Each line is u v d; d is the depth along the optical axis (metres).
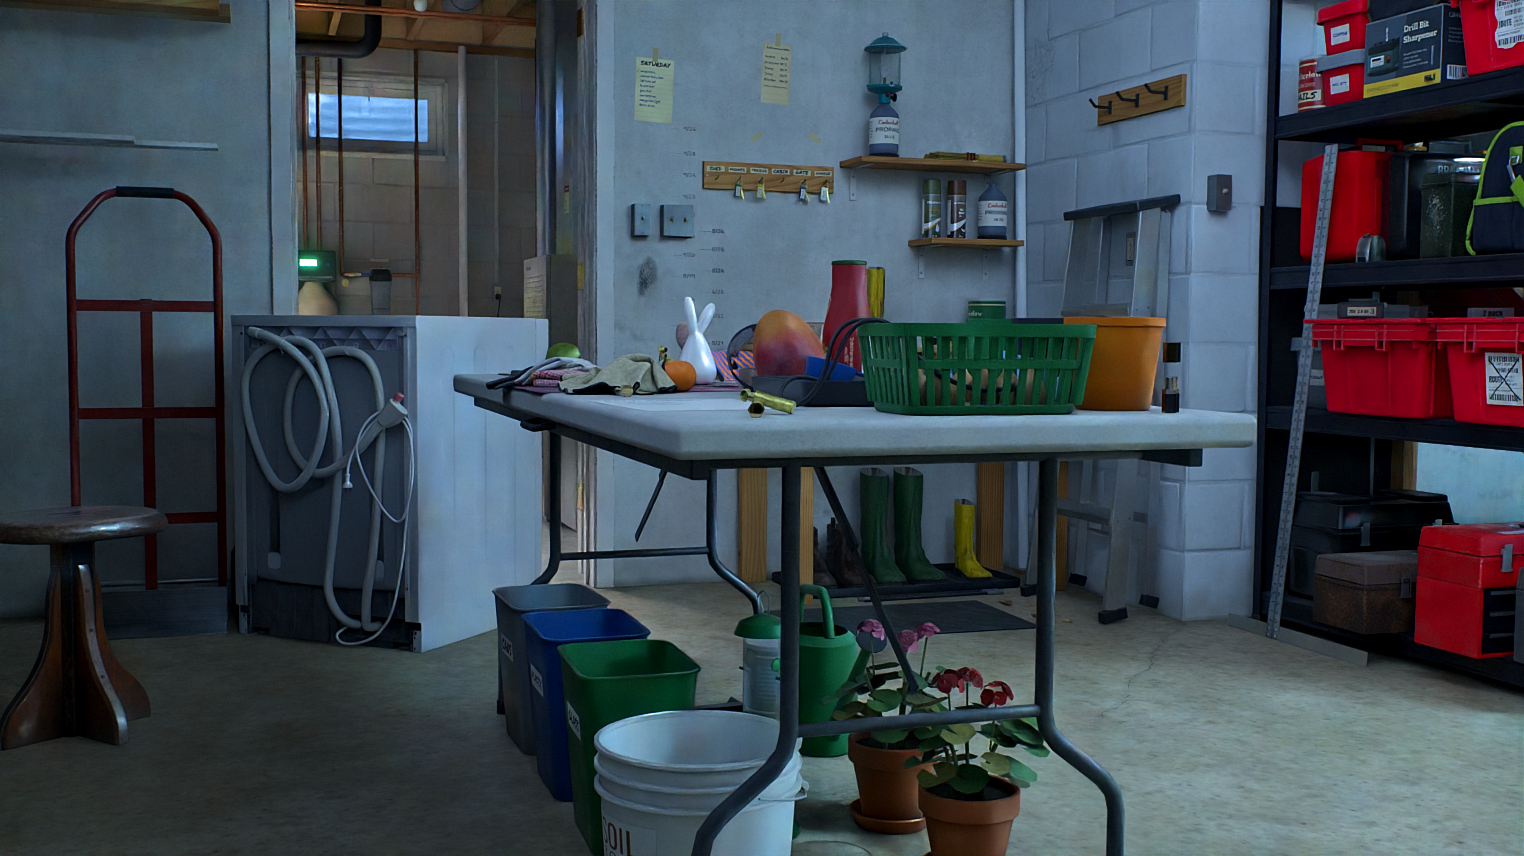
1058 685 3.512
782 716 1.823
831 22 4.947
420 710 3.238
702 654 3.822
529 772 2.789
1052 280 4.983
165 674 3.558
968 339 1.902
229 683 3.472
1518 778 2.796
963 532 5.018
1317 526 4.120
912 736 2.567
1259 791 2.705
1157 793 2.689
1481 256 3.505
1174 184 4.315
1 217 4.171
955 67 5.106
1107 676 3.608
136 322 4.303
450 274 8.160
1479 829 2.504
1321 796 2.678
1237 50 4.252
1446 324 3.502
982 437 1.704
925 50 5.065
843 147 4.989
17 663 3.663
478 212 8.189
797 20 4.907
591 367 2.553
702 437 1.593
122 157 4.263
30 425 4.229
